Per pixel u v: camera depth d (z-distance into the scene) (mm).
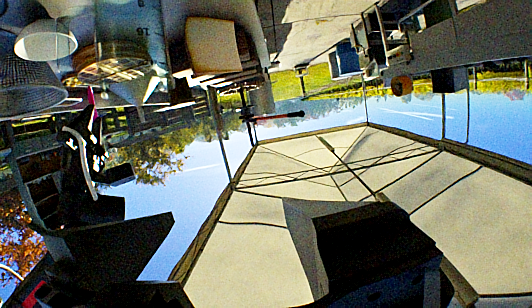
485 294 574
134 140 4142
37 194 1542
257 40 468
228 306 981
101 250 64
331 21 2152
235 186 2775
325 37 2837
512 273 510
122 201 255
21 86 126
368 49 2082
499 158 753
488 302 525
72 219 181
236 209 2255
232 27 323
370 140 4049
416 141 2899
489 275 659
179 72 378
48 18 118
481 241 885
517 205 786
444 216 1367
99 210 215
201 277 1216
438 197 1613
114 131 2898
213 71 302
